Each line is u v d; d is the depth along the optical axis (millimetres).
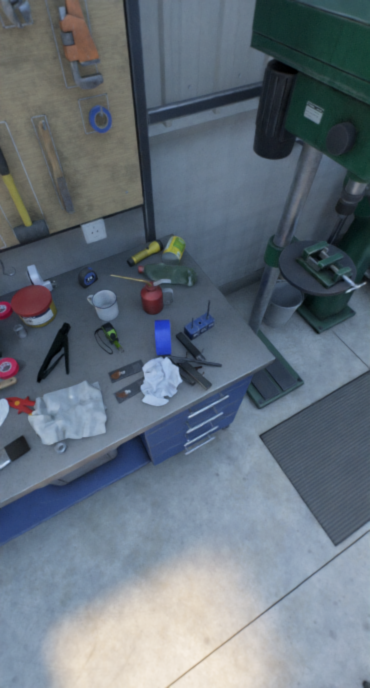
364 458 1711
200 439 1634
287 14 828
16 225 1043
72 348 1110
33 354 1098
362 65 723
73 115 892
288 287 2107
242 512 1582
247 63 1207
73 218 1123
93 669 1281
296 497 1617
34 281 1150
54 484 1394
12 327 1162
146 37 999
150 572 1453
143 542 1516
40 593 1414
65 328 1133
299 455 1722
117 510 1591
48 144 879
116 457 1547
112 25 790
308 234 2297
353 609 1376
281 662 1288
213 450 1747
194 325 1111
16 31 718
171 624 1354
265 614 1370
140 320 1175
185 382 1036
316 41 791
